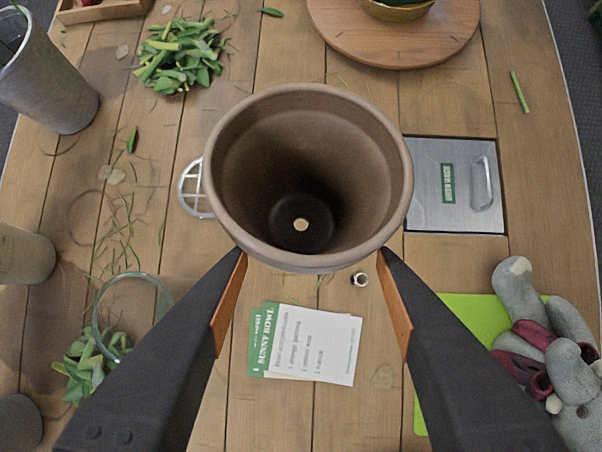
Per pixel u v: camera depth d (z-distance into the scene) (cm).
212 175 16.4
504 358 37.2
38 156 56.7
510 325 44.7
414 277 14.9
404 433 42.9
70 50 62.1
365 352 45.8
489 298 45.8
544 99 52.7
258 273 49.3
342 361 45.4
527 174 50.0
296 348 46.2
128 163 54.9
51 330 49.2
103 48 61.4
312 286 48.3
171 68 58.8
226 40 59.3
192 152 54.5
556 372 28.9
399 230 49.4
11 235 42.4
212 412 45.1
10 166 56.8
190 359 10.2
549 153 50.5
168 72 54.6
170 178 53.7
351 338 46.1
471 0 54.1
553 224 47.9
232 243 50.5
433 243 48.6
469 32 52.5
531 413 7.9
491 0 58.1
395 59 52.0
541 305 40.9
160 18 61.9
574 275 45.9
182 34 55.4
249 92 56.4
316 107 20.0
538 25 56.3
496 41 55.9
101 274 50.6
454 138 53.1
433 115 53.2
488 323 45.1
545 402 33.0
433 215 49.6
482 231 48.6
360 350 45.9
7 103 43.5
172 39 55.3
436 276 47.5
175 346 10.7
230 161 19.1
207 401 45.5
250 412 44.9
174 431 8.4
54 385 47.1
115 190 53.9
